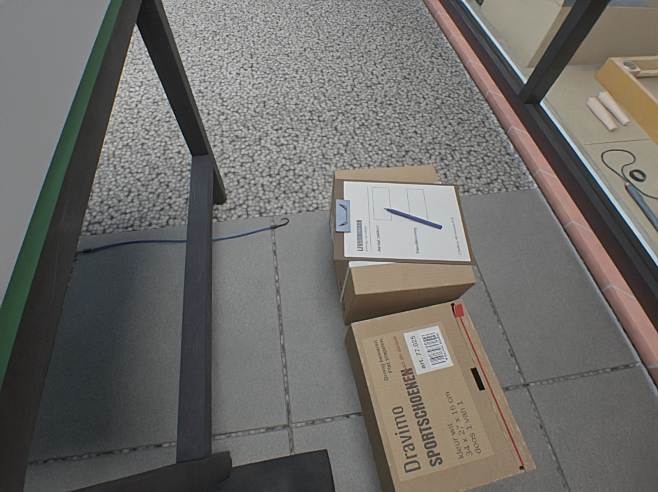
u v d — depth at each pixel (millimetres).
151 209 1072
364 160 1207
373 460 730
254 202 1097
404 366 684
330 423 766
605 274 939
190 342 637
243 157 1199
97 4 330
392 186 825
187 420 568
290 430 761
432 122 1324
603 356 858
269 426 759
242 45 1575
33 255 217
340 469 720
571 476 720
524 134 1235
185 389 594
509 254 1012
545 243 1036
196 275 710
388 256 724
